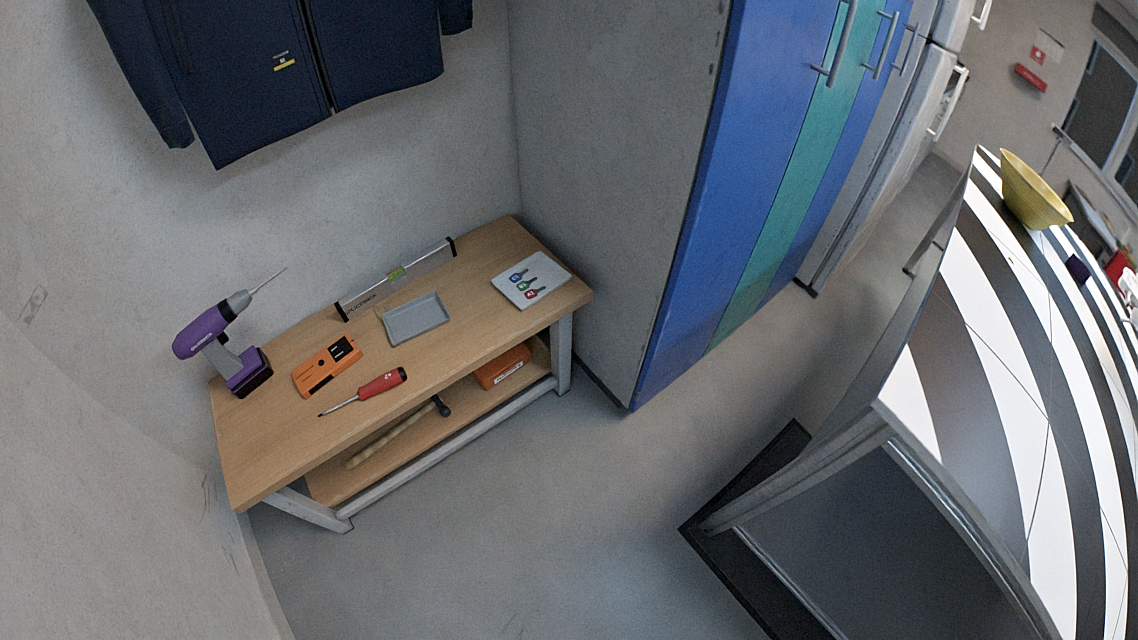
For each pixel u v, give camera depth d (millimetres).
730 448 1109
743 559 912
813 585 668
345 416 680
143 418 631
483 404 1072
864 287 1502
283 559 887
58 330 375
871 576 656
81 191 317
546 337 1348
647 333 840
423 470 1003
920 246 1433
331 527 882
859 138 876
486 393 1092
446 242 880
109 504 419
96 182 335
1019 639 404
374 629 805
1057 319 425
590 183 732
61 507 281
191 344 543
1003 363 371
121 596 320
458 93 718
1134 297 275
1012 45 1315
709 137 467
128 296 486
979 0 1330
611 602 872
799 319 1392
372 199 764
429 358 756
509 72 749
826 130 677
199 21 278
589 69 561
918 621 560
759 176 614
